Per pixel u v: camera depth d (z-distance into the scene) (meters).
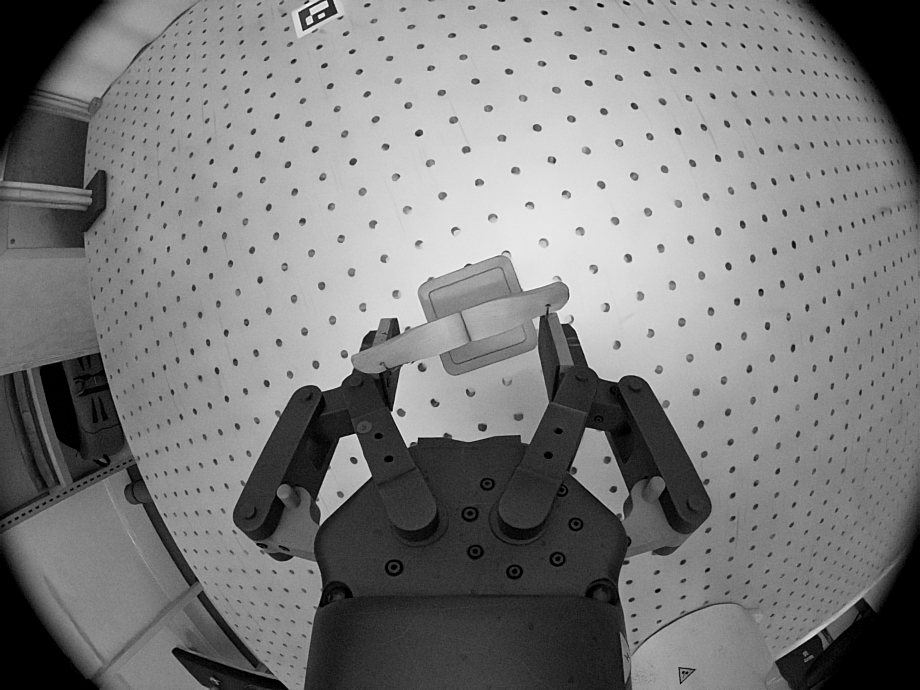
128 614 0.942
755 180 0.197
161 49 0.247
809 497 0.221
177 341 0.286
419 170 0.235
